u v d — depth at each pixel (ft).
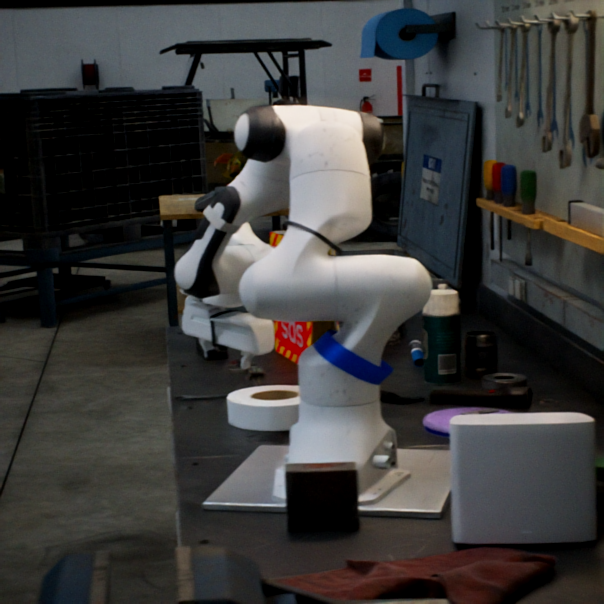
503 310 10.784
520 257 10.476
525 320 10.146
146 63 60.789
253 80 61.339
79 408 19.616
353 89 61.799
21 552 13.811
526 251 10.293
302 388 6.873
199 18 60.595
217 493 6.802
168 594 12.605
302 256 6.713
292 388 8.443
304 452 6.696
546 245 9.751
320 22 61.079
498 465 5.987
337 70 61.568
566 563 5.841
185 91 28.412
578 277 9.051
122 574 13.135
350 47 61.412
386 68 61.737
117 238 27.280
